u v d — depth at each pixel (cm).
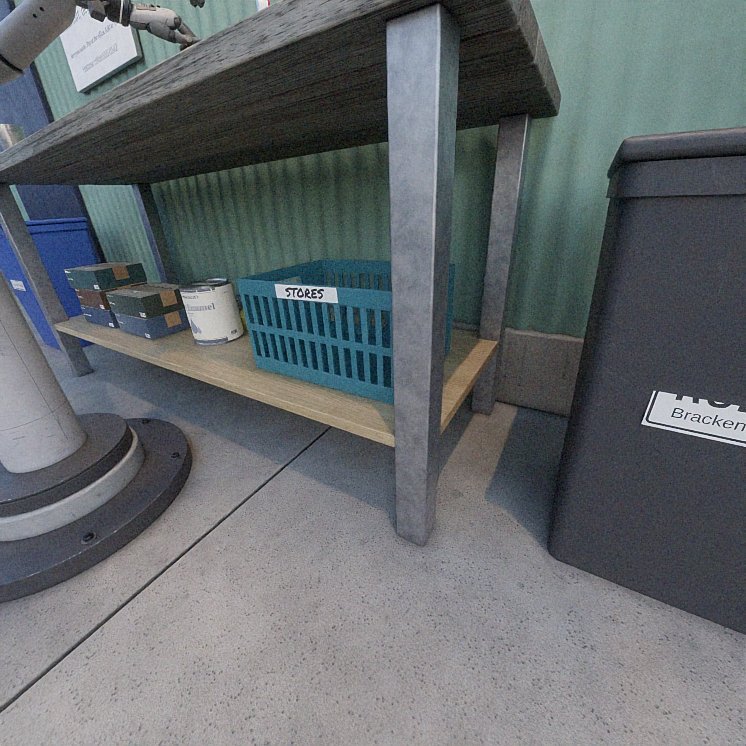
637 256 34.2
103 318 121.4
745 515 39.7
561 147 75.1
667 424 39.5
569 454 50.2
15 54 64.9
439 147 34.2
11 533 61.6
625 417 42.1
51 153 76.2
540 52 44.3
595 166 73.4
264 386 73.3
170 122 60.5
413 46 31.1
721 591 45.7
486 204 87.7
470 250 94.2
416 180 36.2
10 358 59.8
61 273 162.1
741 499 39.1
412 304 42.8
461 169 87.3
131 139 70.3
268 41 36.1
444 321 46.5
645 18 59.3
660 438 41.0
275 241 132.1
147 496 71.8
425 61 31.1
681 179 29.5
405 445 54.0
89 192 191.9
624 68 64.3
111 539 63.5
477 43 37.1
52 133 68.0
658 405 39.3
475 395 100.9
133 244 187.5
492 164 83.4
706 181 28.7
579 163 73.5
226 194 134.7
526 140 70.1
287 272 84.3
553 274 85.9
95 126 59.3
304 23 33.4
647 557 49.5
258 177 122.0
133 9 67.3
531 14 36.8
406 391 49.2
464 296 101.2
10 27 62.2
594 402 43.5
